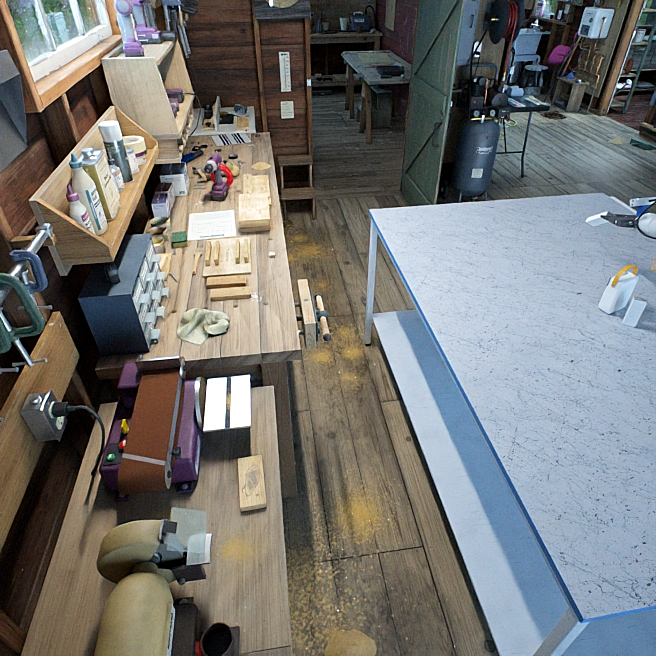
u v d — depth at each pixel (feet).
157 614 2.810
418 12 12.376
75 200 4.043
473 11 12.236
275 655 3.133
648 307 5.685
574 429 4.237
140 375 4.332
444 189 14.974
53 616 3.320
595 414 4.373
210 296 5.725
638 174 16.918
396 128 21.411
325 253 12.543
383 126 21.415
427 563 6.176
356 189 15.917
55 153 4.993
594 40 22.718
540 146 19.385
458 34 10.256
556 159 18.168
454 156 14.995
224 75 12.975
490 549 5.567
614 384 4.676
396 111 23.696
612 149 19.061
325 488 7.045
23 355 3.253
